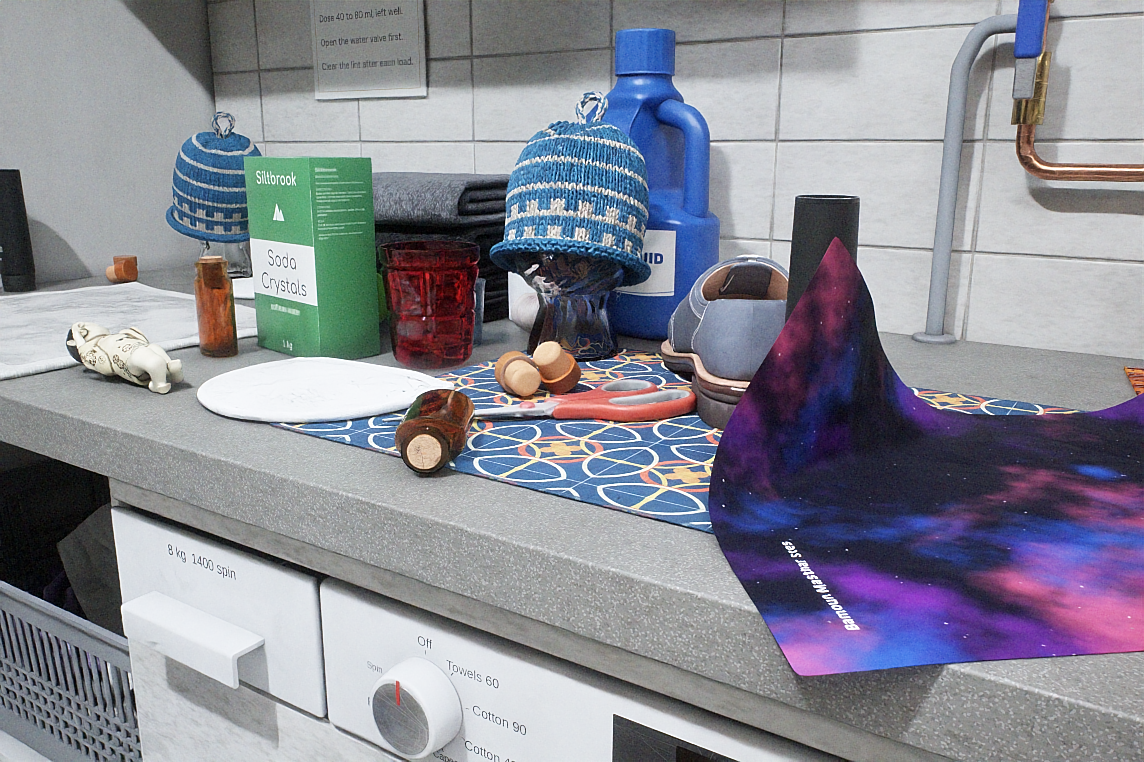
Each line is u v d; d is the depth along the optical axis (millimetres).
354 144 1309
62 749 925
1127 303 829
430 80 1212
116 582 1128
